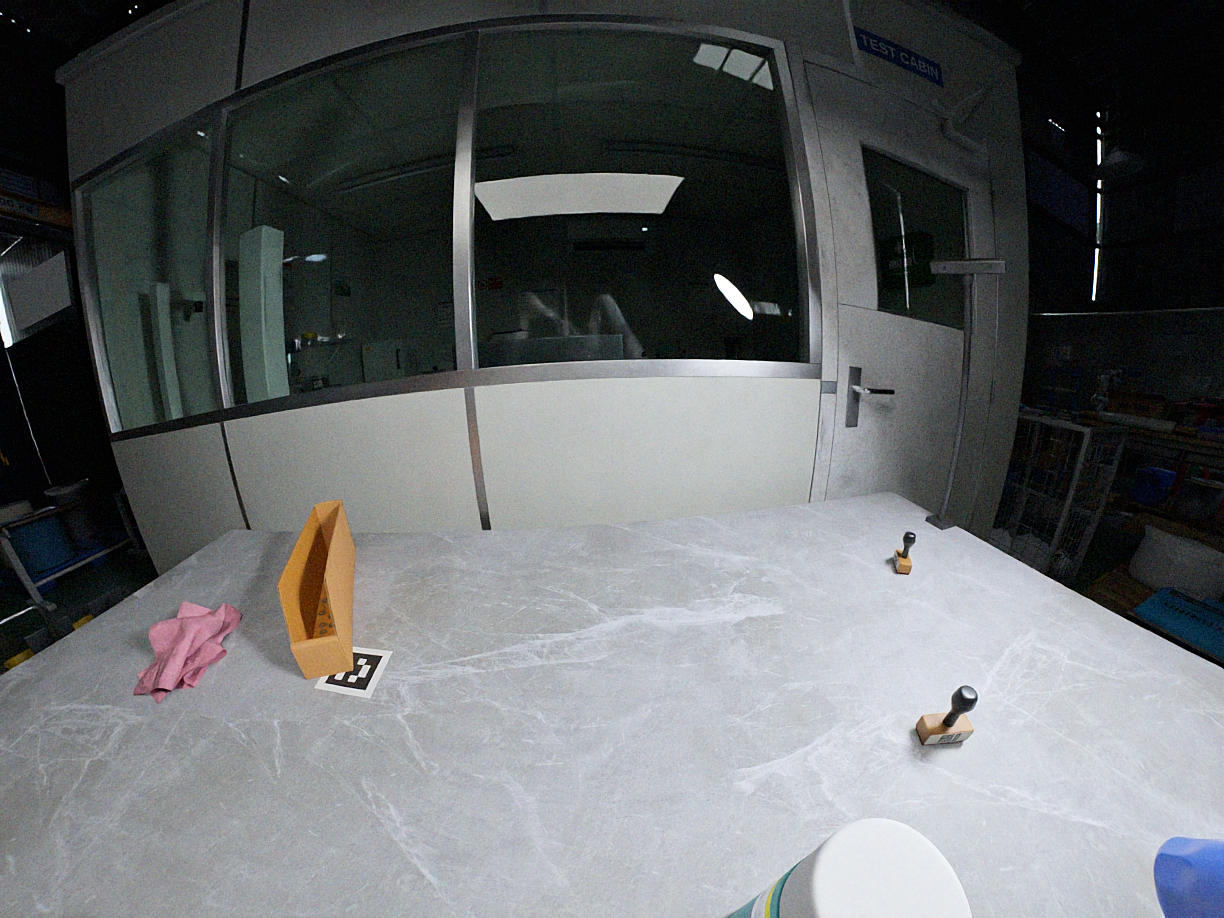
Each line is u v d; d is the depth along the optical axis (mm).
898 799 178
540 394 838
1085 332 2732
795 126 662
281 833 155
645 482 911
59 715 153
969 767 175
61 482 3255
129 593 1206
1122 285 3104
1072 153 2796
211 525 864
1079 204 3098
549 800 240
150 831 113
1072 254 3432
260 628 404
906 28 522
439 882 154
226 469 818
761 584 550
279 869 129
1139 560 744
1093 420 1260
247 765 201
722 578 579
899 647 353
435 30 524
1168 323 1665
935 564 504
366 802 208
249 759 208
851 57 575
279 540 694
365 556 659
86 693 190
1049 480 2332
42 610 464
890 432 923
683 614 501
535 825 214
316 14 449
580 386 839
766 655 400
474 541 736
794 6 525
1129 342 2146
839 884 62
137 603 370
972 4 2098
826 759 242
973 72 552
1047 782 131
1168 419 1758
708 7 538
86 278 559
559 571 628
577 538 744
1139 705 138
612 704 354
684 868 171
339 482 859
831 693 319
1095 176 1300
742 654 409
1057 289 3528
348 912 118
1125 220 2730
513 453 871
